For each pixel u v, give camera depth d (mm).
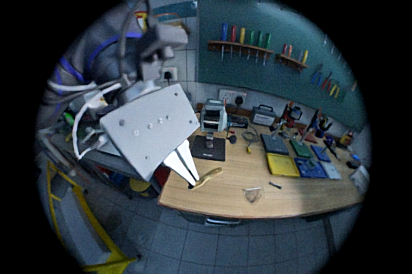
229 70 493
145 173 121
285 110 384
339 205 224
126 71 79
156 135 134
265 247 680
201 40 391
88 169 1176
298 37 247
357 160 406
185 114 174
